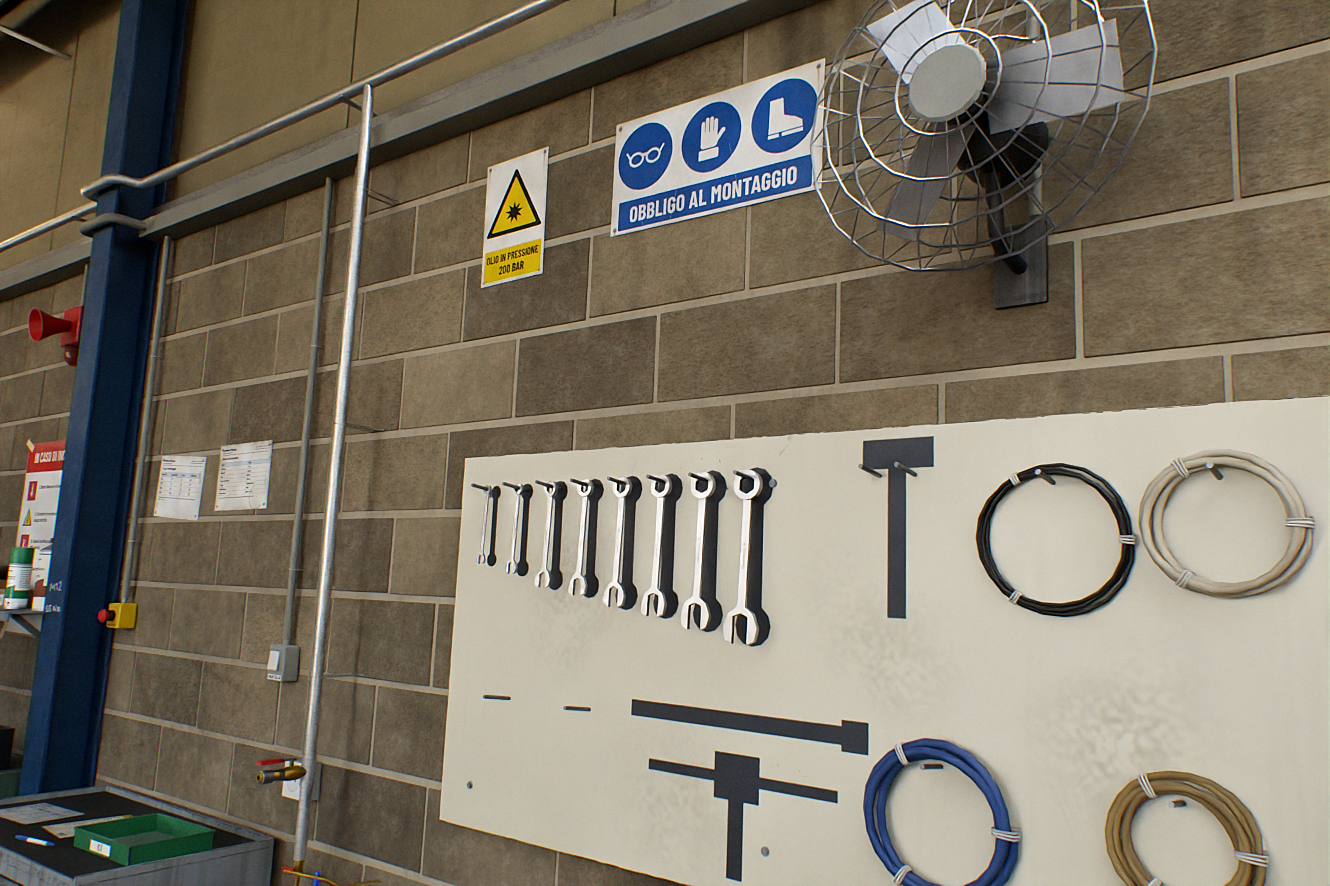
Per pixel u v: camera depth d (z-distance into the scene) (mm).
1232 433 1303
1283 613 1241
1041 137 1356
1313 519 1220
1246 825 1222
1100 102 1277
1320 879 1182
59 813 2692
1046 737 1388
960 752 1429
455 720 2121
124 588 3108
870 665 1562
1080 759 1358
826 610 1623
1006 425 1485
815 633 1629
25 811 2703
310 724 2282
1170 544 1328
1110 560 1370
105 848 2295
